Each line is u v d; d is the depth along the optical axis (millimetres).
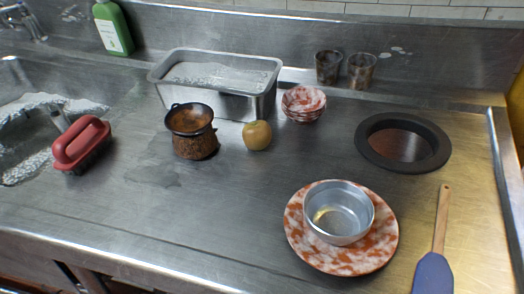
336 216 671
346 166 782
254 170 787
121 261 629
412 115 879
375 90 947
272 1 967
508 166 735
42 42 1237
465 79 917
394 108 919
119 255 633
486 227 660
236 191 746
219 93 864
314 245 635
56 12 1200
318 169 779
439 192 719
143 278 645
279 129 885
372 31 907
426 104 912
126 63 1147
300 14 949
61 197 763
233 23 1014
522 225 638
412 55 916
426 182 739
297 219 670
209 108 802
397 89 944
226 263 608
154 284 648
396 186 735
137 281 663
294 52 1011
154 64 1117
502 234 649
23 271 931
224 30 1037
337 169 776
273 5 974
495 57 865
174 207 725
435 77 935
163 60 961
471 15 850
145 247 640
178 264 612
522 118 974
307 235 650
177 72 971
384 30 897
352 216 667
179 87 891
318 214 674
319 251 625
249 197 733
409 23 875
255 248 647
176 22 1073
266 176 772
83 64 1164
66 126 1152
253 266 602
